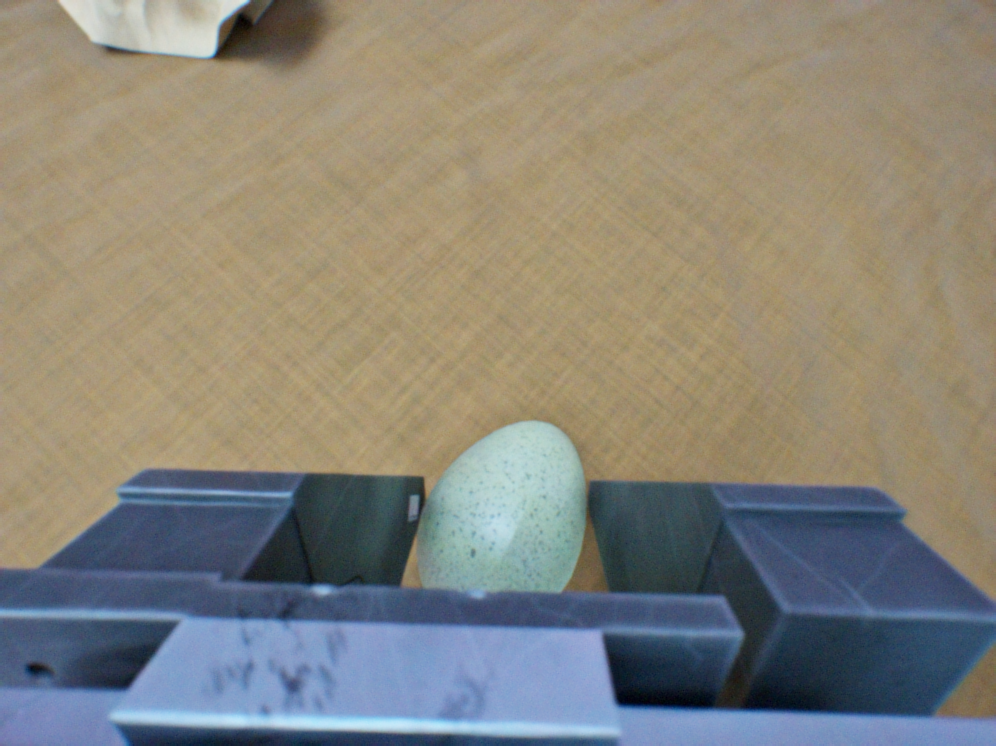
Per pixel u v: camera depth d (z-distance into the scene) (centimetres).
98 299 19.5
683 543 6.8
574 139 23.0
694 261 21.6
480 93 23.5
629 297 20.9
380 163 22.0
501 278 20.8
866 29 26.1
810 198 22.9
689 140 23.4
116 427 18.2
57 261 19.9
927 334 21.2
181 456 18.0
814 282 21.6
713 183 22.8
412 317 20.1
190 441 18.2
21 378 18.5
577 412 19.4
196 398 18.7
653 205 22.3
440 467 18.5
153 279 19.9
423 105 23.1
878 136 24.1
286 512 5.6
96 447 17.9
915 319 21.4
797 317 21.1
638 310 20.8
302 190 21.4
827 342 20.8
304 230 20.9
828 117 24.3
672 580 7.3
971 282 22.1
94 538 5.2
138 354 19.0
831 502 5.7
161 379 18.8
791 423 19.7
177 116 22.1
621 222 21.9
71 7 22.7
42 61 22.5
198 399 18.6
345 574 7.6
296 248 20.6
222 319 19.6
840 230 22.5
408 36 24.2
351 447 18.5
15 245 19.9
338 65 23.4
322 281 20.3
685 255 21.6
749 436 19.5
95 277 19.8
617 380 19.8
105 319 19.3
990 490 19.5
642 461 19.0
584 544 18.0
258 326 19.6
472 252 21.1
